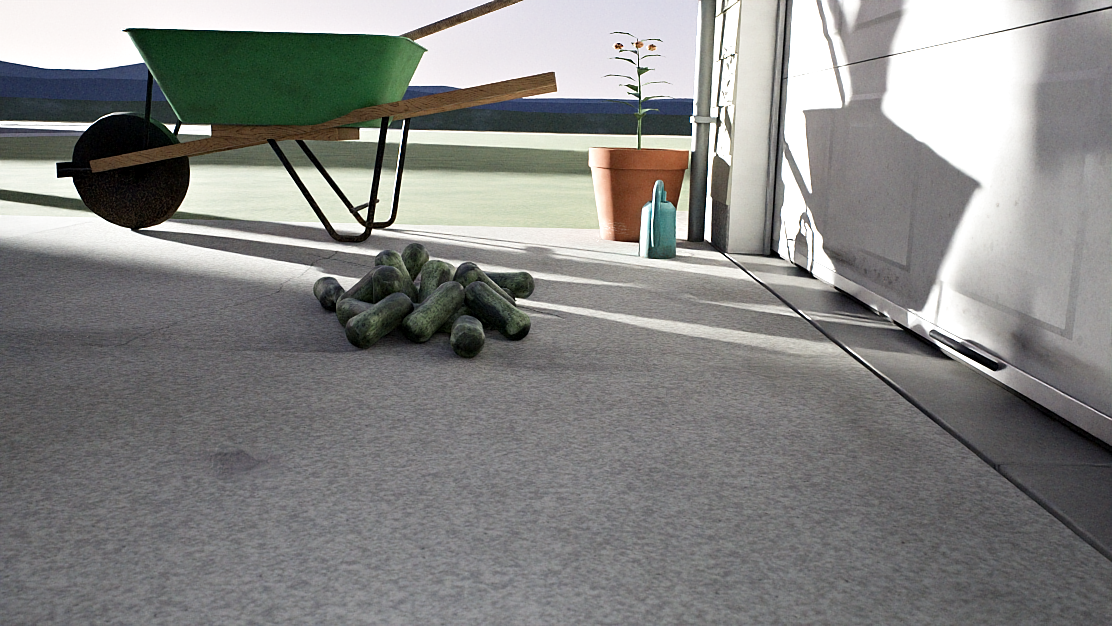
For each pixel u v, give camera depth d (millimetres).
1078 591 821
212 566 827
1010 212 1417
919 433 1246
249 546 867
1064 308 1258
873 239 2032
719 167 3195
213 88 2968
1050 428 1281
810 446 1183
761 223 3030
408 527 917
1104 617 777
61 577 800
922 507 998
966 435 1242
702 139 3259
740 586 814
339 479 1035
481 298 1735
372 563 840
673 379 1485
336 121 3019
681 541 901
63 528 895
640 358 1615
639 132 3306
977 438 1231
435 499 987
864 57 2133
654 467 1096
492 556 859
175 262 2556
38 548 853
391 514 946
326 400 1327
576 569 838
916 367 1600
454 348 1572
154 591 781
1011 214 1413
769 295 2271
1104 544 919
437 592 791
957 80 1628
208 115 3015
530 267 2626
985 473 1103
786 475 1081
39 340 1637
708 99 3239
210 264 2536
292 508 955
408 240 3163
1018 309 1383
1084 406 1214
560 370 1522
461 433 1200
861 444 1196
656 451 1151
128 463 1067
